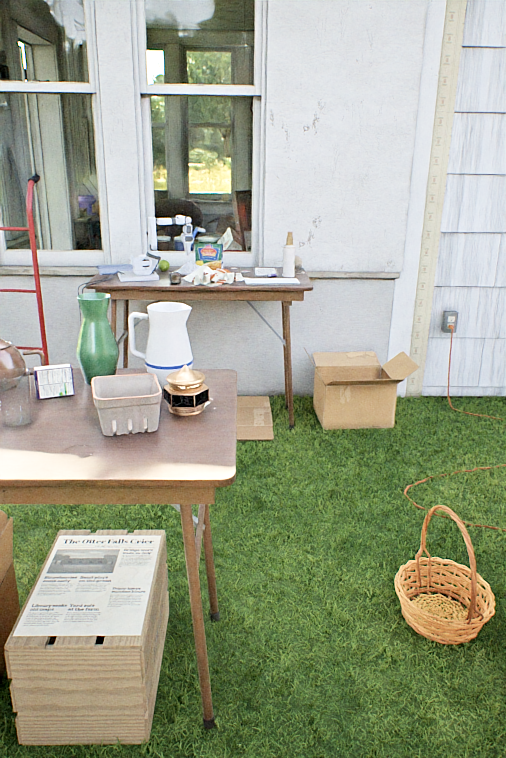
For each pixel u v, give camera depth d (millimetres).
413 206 3159
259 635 1781
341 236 3189
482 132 3073
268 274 2917
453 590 1936
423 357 3466
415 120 3006
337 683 1625
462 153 3102
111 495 1165
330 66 2916
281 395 3505
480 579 1860
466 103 3021
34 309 3304
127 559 1633
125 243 3177
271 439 2954
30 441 1264
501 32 2918
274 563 2086
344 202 3131
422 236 3235
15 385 1533
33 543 2170
